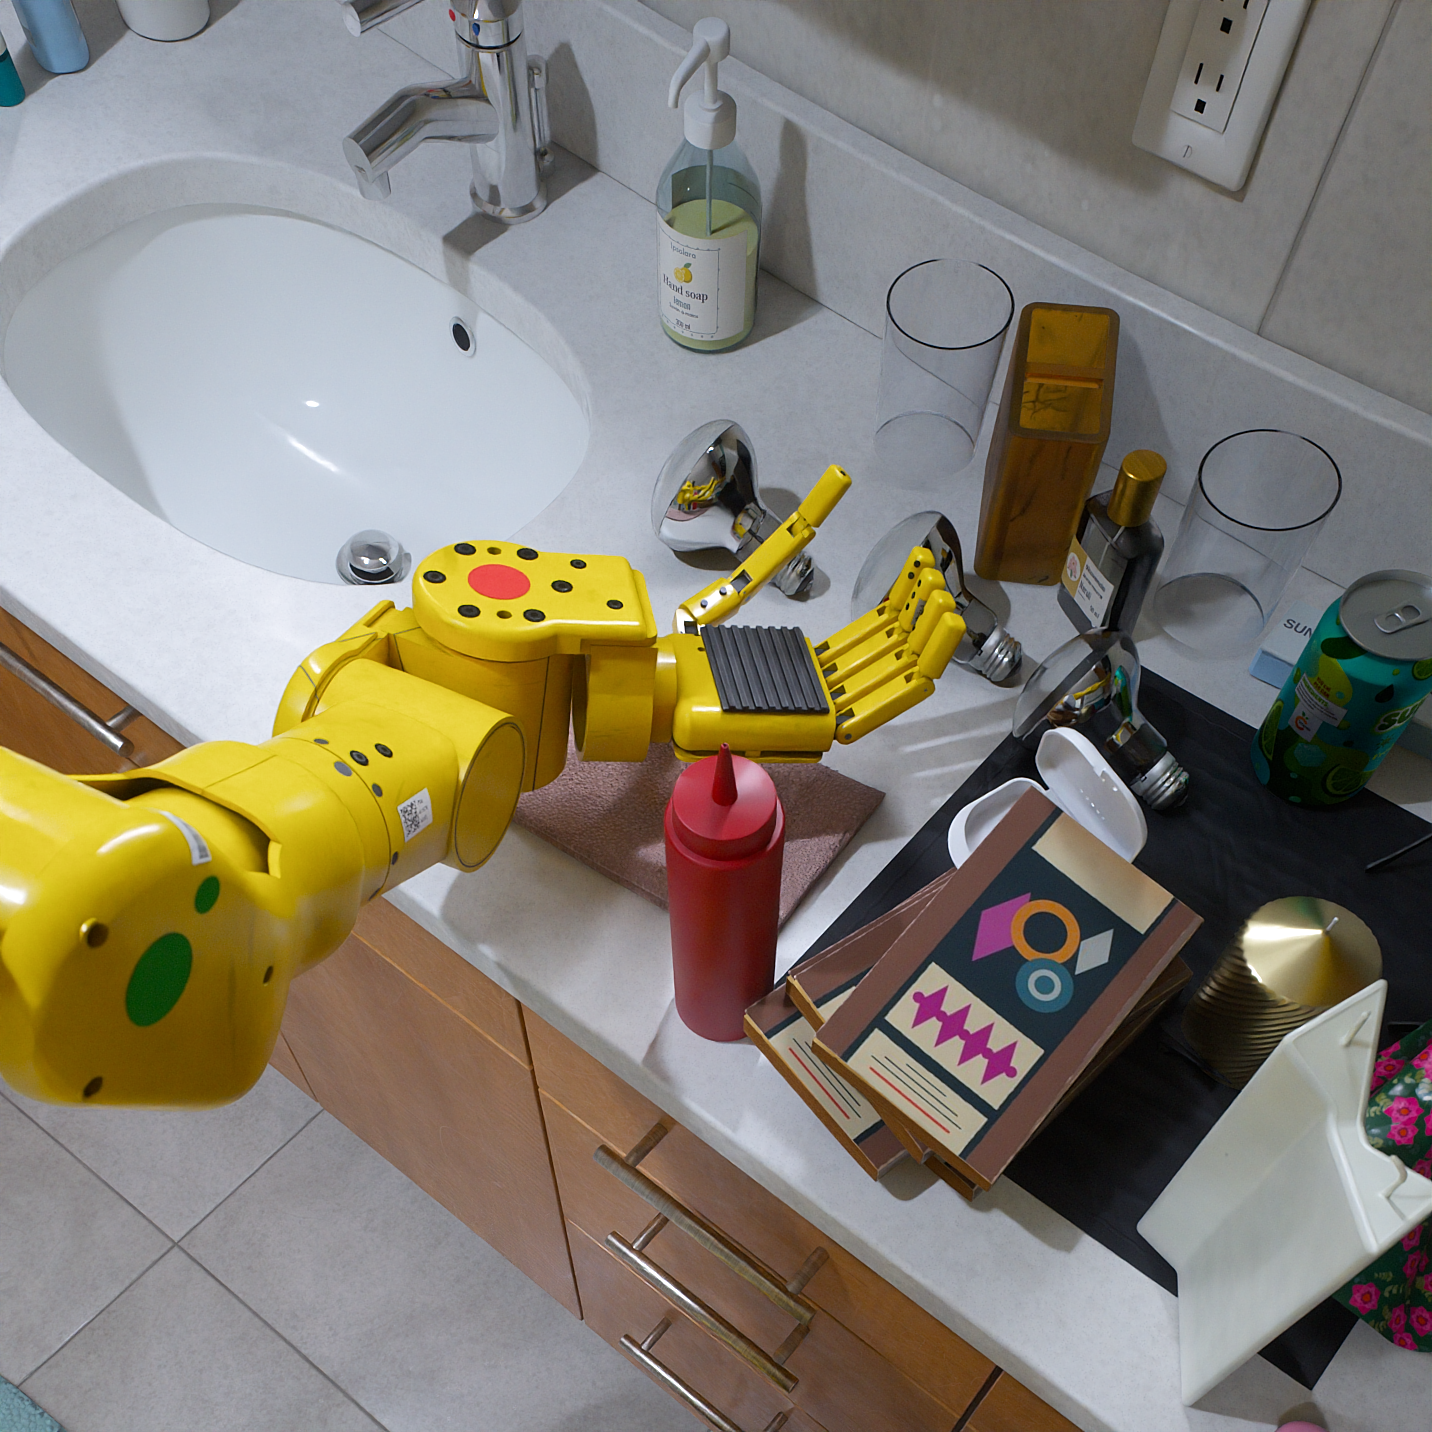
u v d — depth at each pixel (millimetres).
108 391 1136
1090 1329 700
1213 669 888
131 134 1084
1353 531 886
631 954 792
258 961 476
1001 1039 675
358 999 1151
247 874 475
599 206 1068
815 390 992
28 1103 1701
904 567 762
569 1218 1205
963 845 724
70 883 384
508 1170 1228
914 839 829
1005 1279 710
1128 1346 696
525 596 689
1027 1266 714
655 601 908
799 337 1014
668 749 845
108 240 1096
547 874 815
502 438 1140
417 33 1118
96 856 389
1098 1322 701
